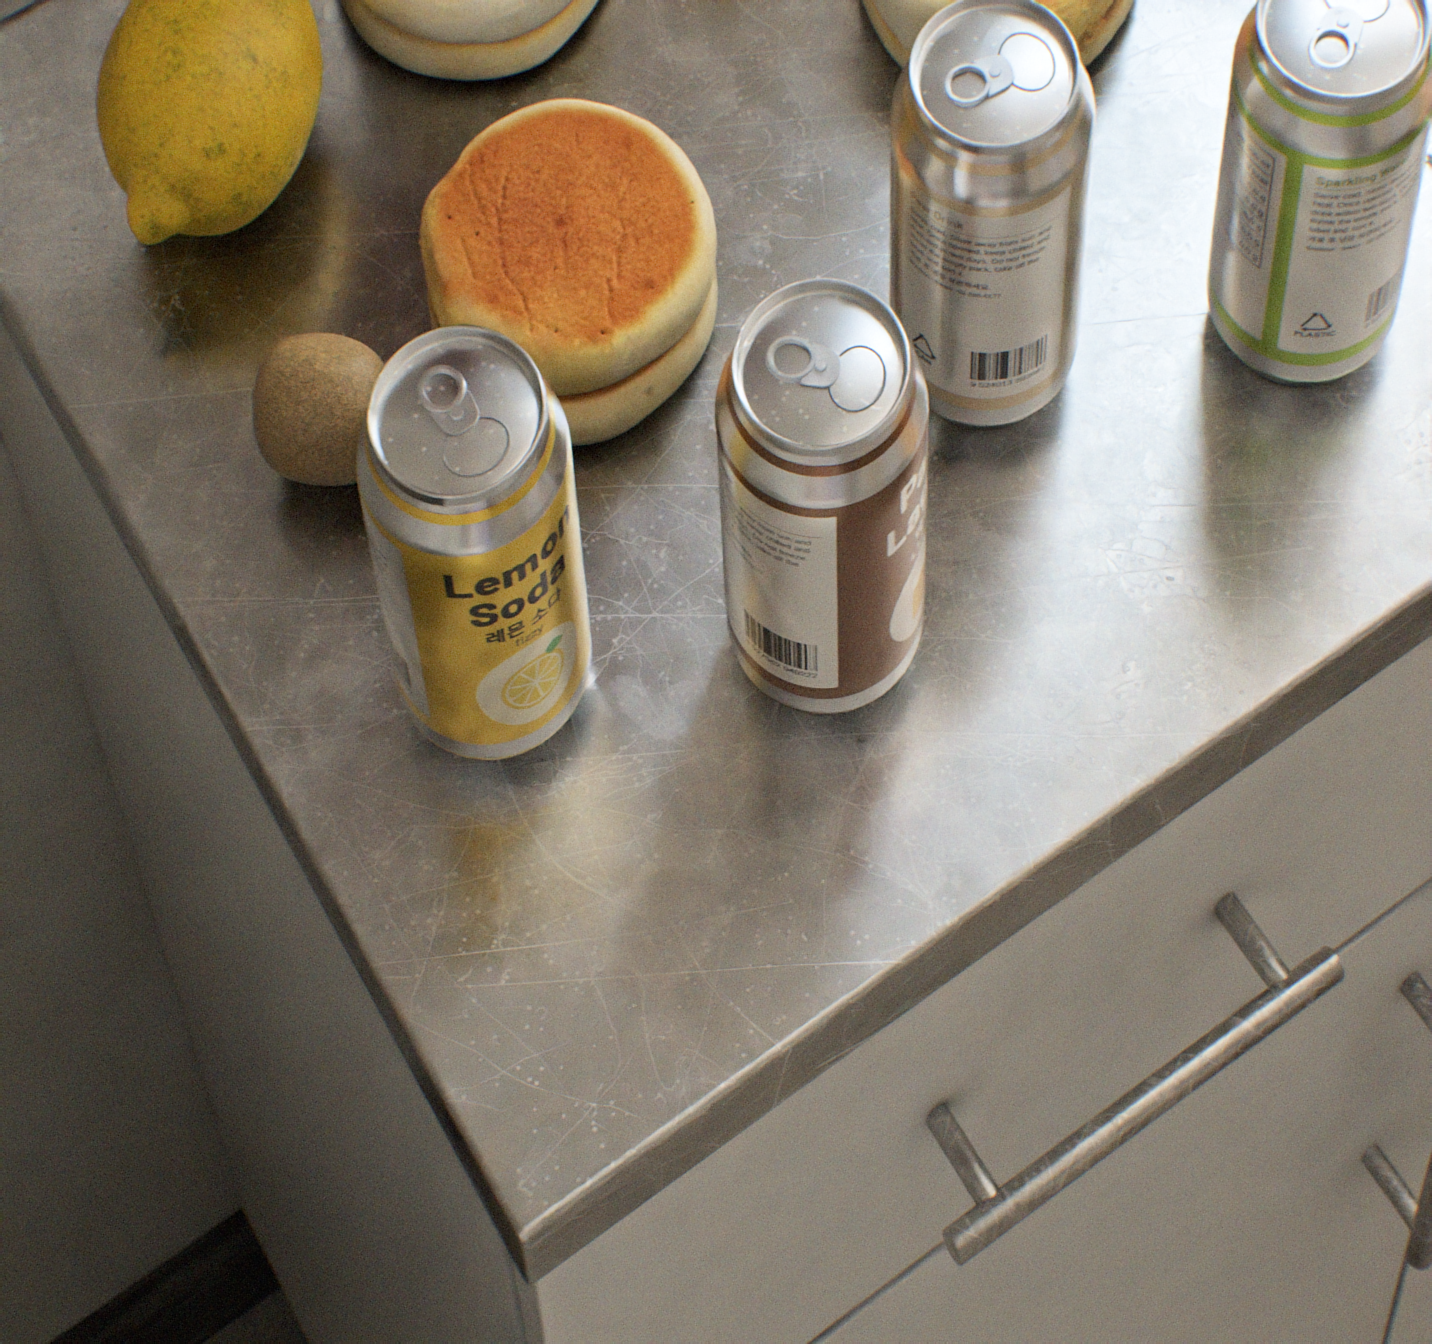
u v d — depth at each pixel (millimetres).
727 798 1026
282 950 1216
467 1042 988
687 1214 1042
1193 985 1177
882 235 1133
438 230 1095
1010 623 1053
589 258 1085
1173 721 1032
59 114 1176
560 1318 1033
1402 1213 1398
